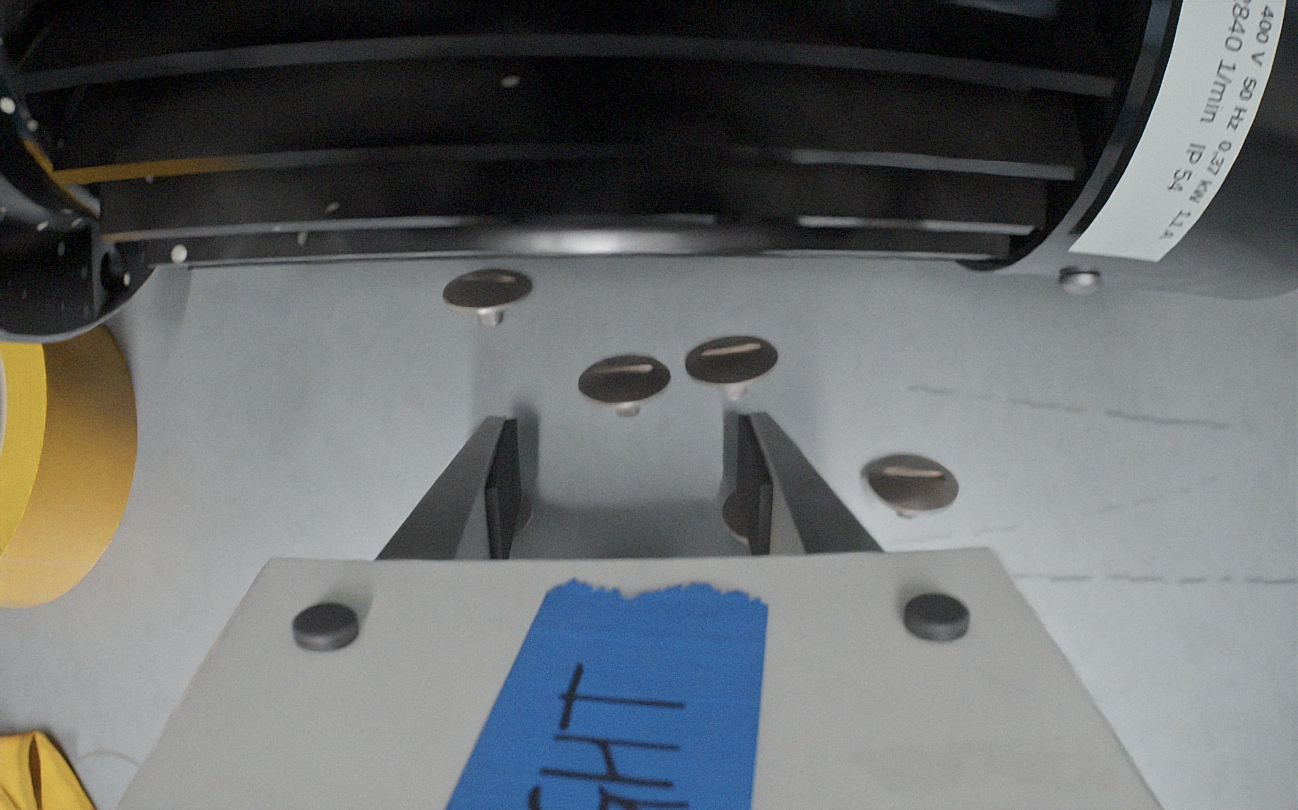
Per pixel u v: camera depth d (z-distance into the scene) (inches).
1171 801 7.75
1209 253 5.53
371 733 2.63
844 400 8.68
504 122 4.91
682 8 4.53
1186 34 4.13
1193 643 8.04
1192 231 5.30
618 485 8.65
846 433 8.63
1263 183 4.81
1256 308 8.63
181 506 8.82
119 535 8.79
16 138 4.88
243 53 4.25
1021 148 5.02
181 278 9.28
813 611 3.27
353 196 5.47
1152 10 4.12
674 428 8.72
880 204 5.57
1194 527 8.25
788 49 4.41
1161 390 8.53
